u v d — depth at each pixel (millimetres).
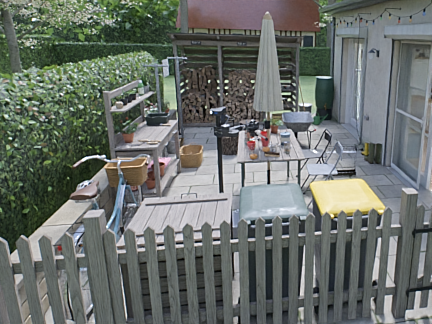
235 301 2819
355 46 8133
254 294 2588
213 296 2323
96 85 4999
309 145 6608
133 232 2104
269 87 4248
